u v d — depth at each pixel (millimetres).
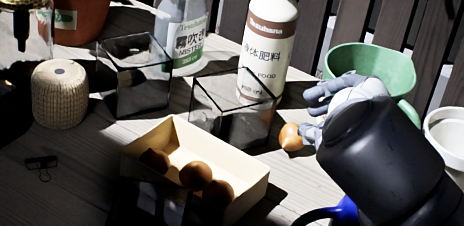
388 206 604
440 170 610
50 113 1014
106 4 1169
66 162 993
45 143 1015
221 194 939
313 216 850
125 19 1267
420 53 1156
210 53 1224
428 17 1121
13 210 917
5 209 916
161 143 1034
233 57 1224
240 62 1111
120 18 1268
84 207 938
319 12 1208
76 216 925
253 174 990
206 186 950
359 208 632
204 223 929
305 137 830
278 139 1086
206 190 945
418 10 3092
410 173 596
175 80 1158
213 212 911
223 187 943
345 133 602
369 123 595
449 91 1161
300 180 1028
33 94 1011
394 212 606
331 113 693
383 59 1063
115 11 1282
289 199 997
